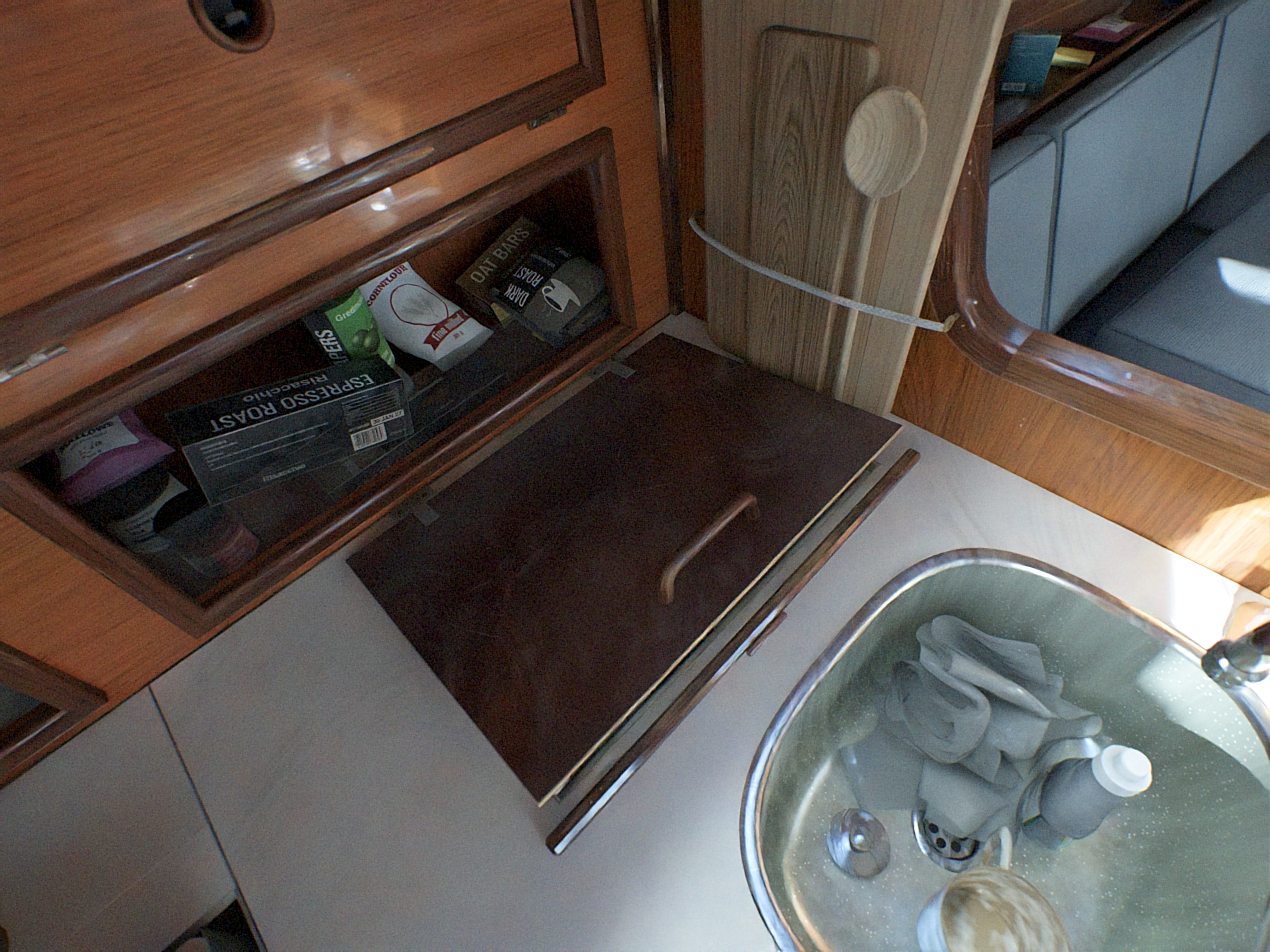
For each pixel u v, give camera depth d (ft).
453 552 1.900
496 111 1.615
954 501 1.914
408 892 1.399
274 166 1.347
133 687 1.775
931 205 1.545
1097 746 1.861
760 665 1.648
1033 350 1.671
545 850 1.424
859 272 1.756
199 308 1.419
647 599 1.641
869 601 1.726
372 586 1.866
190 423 1.744
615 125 1.982
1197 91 4.514
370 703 1.693
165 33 1.126
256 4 1.207
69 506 1.423
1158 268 4.892
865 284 1.820
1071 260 4.163
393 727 1.644
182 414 1.772
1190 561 1.709
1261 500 1.498
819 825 1.831
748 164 1.867
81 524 1.434
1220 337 3.790
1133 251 4.800
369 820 1.504
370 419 1.995
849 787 1.887
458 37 1.480
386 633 1.826
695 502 1.850
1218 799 1.517
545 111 1.714
